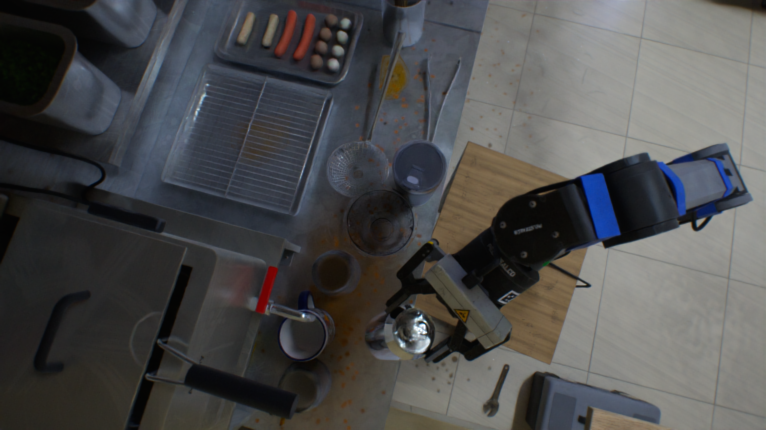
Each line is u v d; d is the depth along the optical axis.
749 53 1.754
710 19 1.789
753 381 1.493
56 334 0.391
